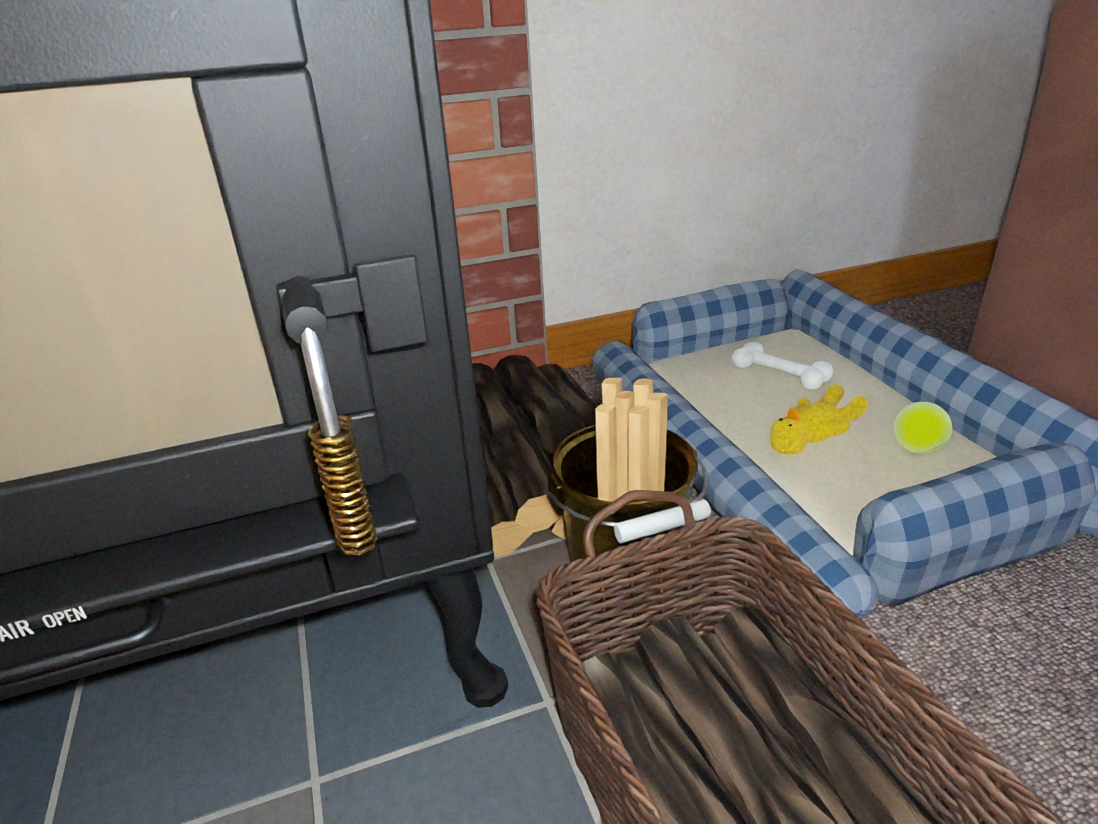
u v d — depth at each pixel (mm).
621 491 750
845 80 1235
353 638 779
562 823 600
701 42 1121
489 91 998
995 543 778
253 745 675
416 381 514
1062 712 677
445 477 560
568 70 1073
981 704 688
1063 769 630
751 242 1321
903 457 939
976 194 1449
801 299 1257
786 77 1196
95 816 624
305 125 393
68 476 438
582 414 1050
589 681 528
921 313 1427
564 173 1143
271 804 625
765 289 1249
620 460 731
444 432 541
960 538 751
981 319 1056
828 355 1180
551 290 1230
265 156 393
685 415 1025
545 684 717
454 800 621
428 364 511
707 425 1001
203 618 545
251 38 367
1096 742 650
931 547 742
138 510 461
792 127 1242
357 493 426
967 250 1493
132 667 759
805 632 618
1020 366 1012
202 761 663
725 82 1164
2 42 335
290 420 468
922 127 1332
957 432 992
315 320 392
